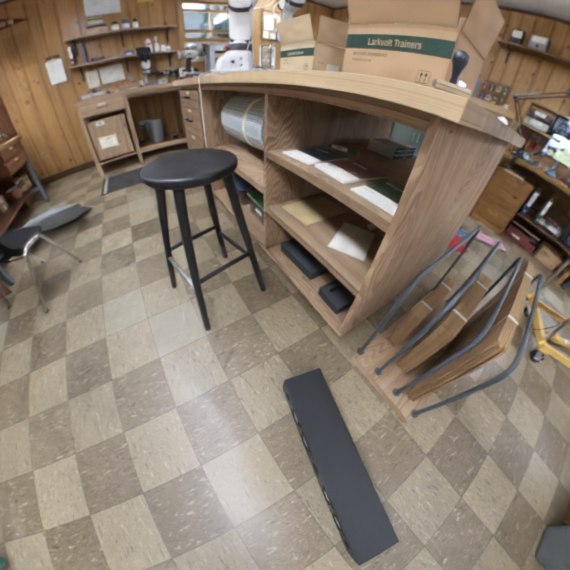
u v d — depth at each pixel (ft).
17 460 1.470
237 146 4.404
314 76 1.269
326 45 1.448
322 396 2.253
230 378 2.667
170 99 7.983
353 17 1.033
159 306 3.298
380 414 2.435
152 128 7.574
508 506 1.479
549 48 2.759
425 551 1.344
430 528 1.507
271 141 2.452
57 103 5.345
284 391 2.555
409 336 3.056
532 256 5.291
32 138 5.496
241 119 3.045
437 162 1.208
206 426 2.254
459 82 0.975
